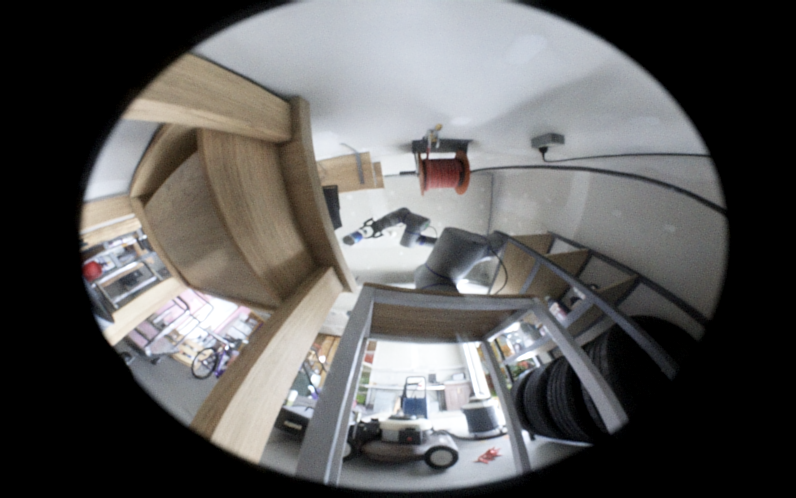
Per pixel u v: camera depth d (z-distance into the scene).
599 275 0.565
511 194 1.501
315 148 0.452
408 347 3.848
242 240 0.146
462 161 0.605
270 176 0.188
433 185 0.671
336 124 0.294
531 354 0.753
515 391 0.451
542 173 0.966
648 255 0.275
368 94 0.181
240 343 2.916
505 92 0.155
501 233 0.843
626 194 0.363
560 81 0.078
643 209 0.288
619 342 0.167
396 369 3.072
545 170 0.921
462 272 0.445
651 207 0.244
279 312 0.172
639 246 0.326
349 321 0.201
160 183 0.145
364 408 1.761
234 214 0.134
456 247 0.409
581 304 0.371
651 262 0.256
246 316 3.602
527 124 0.281
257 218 0.172
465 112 0.265
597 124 0.156
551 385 0.274
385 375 2.876
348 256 2.464
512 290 1.293
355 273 2.658
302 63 0.069
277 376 0.098
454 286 0.463
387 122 0.325
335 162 0.635
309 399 1.613
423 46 0.066
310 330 0.197
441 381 2.581
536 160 0.766
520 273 1.173
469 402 0.708
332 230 0.298
